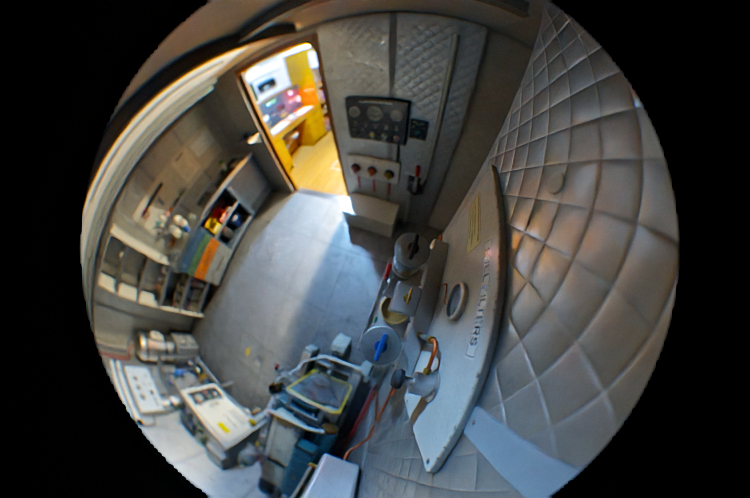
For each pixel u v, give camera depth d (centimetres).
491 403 10.4
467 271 31.1
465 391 14.3
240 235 195.6
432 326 40.7
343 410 99.8
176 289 117.5
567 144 8.1
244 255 193.4
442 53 43.2
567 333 6.4
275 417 53.6
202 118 88.2
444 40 35.5
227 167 150.9
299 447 40.0
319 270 185.2
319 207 221.6
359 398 126.9
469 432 9.7
